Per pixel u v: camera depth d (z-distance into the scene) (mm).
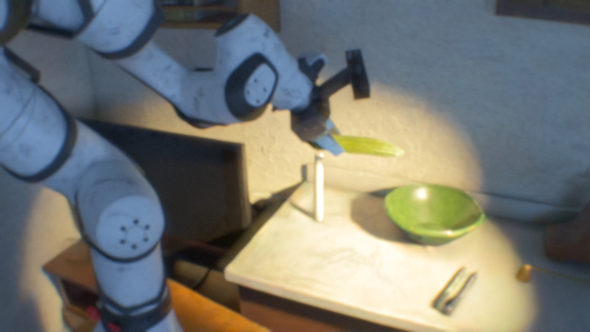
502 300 917
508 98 1090
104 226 577
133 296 710
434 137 1211
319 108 829
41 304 1556
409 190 1198
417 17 1100
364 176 1321
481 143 1165
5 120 516
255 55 717
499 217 1206
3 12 435
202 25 1119
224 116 721
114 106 1634
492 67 1076
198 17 1175
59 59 1477
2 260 1382
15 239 1422
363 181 1329
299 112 838
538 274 985
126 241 588
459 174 1224
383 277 1001
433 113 1185
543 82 1040
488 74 1087
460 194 1164
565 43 983
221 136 1493
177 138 1247
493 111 1119
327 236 1148
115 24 553
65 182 649
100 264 669
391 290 961
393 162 1289
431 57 1127
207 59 1392
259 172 1492
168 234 1428
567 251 996
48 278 1575
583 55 977
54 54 1454
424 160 1249
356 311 926
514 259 1039
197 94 741
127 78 1554
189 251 1421
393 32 1139
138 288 707
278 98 794
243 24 710
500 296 929
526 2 978
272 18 1198
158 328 757
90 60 1591
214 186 1264
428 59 1132
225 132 1480
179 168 1289
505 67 1063
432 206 1191
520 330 838
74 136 588
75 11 525
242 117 712
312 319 1019
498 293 937
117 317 722
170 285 1004
